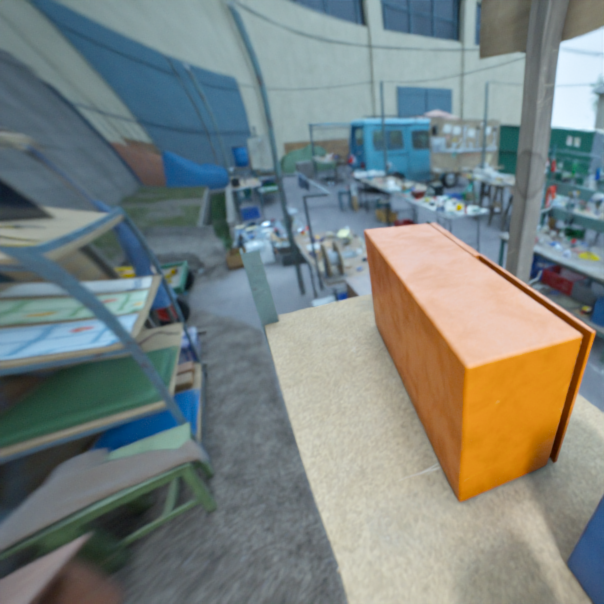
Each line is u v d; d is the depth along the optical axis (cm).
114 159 863.3
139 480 151.4
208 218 772.0
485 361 24.2
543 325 28.4
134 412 170.5
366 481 34.9
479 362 24.0
